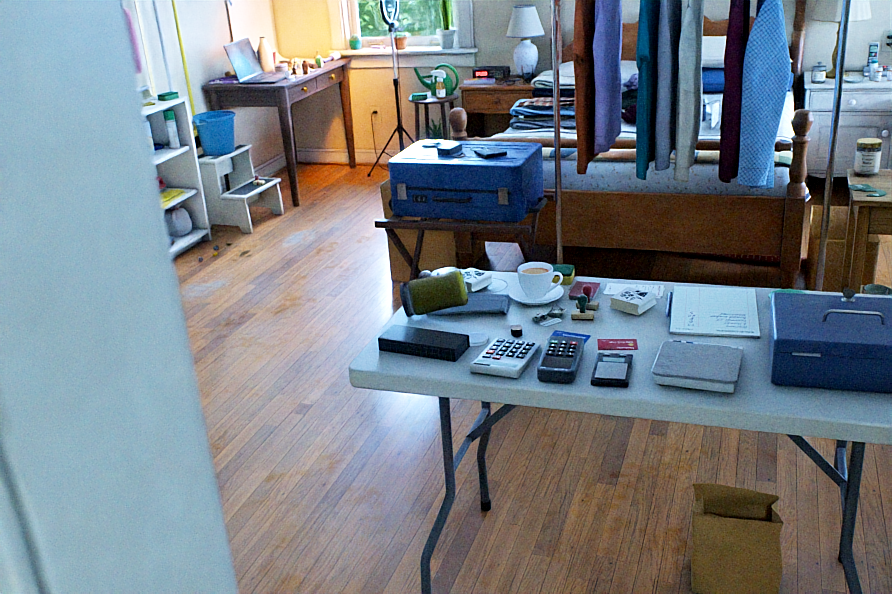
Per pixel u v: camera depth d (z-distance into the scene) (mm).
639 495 2755
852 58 5239
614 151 3956
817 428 1717
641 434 3060
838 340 1765
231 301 4347
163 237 468
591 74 3345
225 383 3589
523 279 2249
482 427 2325
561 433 3099
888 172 3388
